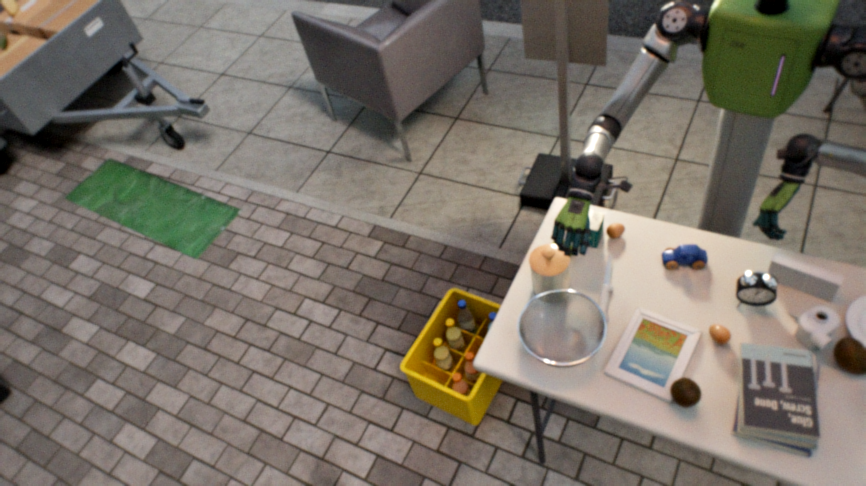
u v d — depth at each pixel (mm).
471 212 3177
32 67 3537
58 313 3276
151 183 3799
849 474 1453
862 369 1556
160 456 2650
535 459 2352
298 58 4361
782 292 1769
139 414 2798
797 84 1673
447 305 2603
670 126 3291
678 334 1736
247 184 3629
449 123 3634
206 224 3483
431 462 2418
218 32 4793
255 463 2550
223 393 2783
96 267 3437
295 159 3692
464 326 2610
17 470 2736
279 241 3302
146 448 2685
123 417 2806
